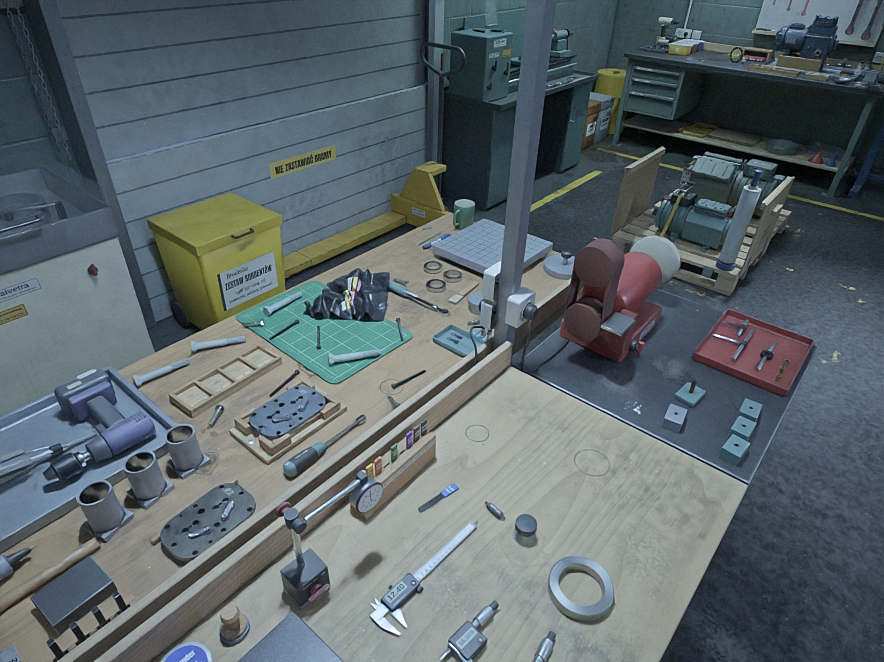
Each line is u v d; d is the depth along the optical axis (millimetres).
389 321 1679
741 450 1263
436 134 4339
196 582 897
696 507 1123
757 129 5643
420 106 4078
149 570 1030
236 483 1190
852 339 3176
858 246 4124
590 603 958
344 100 3606
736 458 1254
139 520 1115
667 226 3702
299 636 834
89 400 1306
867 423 2633
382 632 911
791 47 4856
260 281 2926
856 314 3386
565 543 1050
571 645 902
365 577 986
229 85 2993
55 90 2475
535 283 1888
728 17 5402
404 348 1584
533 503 1121
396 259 1998
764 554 2066
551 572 981
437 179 4013
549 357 1555
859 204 4766
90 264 2220
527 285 1876
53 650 846
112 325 2402
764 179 3933
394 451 1104
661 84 5335
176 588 945
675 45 5353
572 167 5326
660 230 3925
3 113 2397
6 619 953
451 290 1839
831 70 4933
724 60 5207
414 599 957
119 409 1356
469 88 4081
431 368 1516
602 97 5797
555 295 1700
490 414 1321
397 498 1123
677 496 1143
